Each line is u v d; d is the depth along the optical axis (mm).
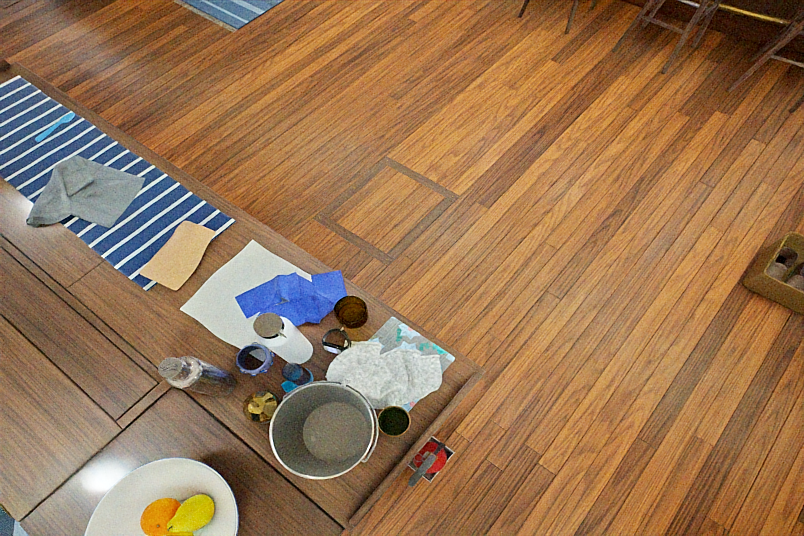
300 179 2414
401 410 972
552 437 1792
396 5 3076
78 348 1107
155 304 1155
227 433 1007
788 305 1994
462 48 2860
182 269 1190
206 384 906
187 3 3132
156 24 3043
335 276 1176
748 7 2675
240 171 2449
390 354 1073
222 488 912
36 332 1129
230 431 1012
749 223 2219
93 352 1101
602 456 1756
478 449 1779
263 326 837
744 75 2524
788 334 1960
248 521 927
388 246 2211
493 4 3054
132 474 892
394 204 2324
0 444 1009
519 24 2953
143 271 1193
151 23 3049
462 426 1821
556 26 2933
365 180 2399
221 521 900
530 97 2649
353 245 2219
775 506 1667
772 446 1759
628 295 2062
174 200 1301
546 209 2287
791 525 1640
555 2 3045
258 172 2443
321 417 1015
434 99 2661
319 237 2245
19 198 1321
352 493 945
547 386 1884
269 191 2383
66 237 1255
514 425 1817
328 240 2237
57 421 1028
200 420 1021
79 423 1025
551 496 1697
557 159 2433
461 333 2000
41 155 1392
